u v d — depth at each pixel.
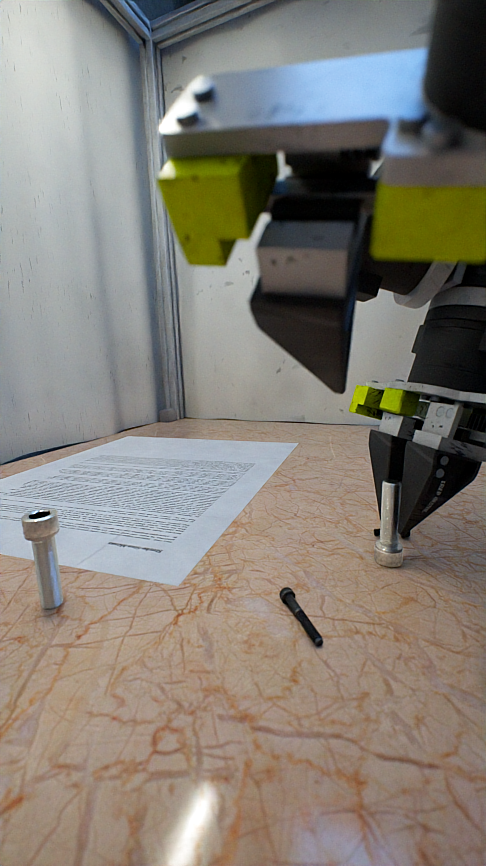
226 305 0.830
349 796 0.123
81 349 0.666
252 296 0.106
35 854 0.111
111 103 0.709
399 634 0.193
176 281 0.868
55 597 0.221
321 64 0.087
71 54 0.619
